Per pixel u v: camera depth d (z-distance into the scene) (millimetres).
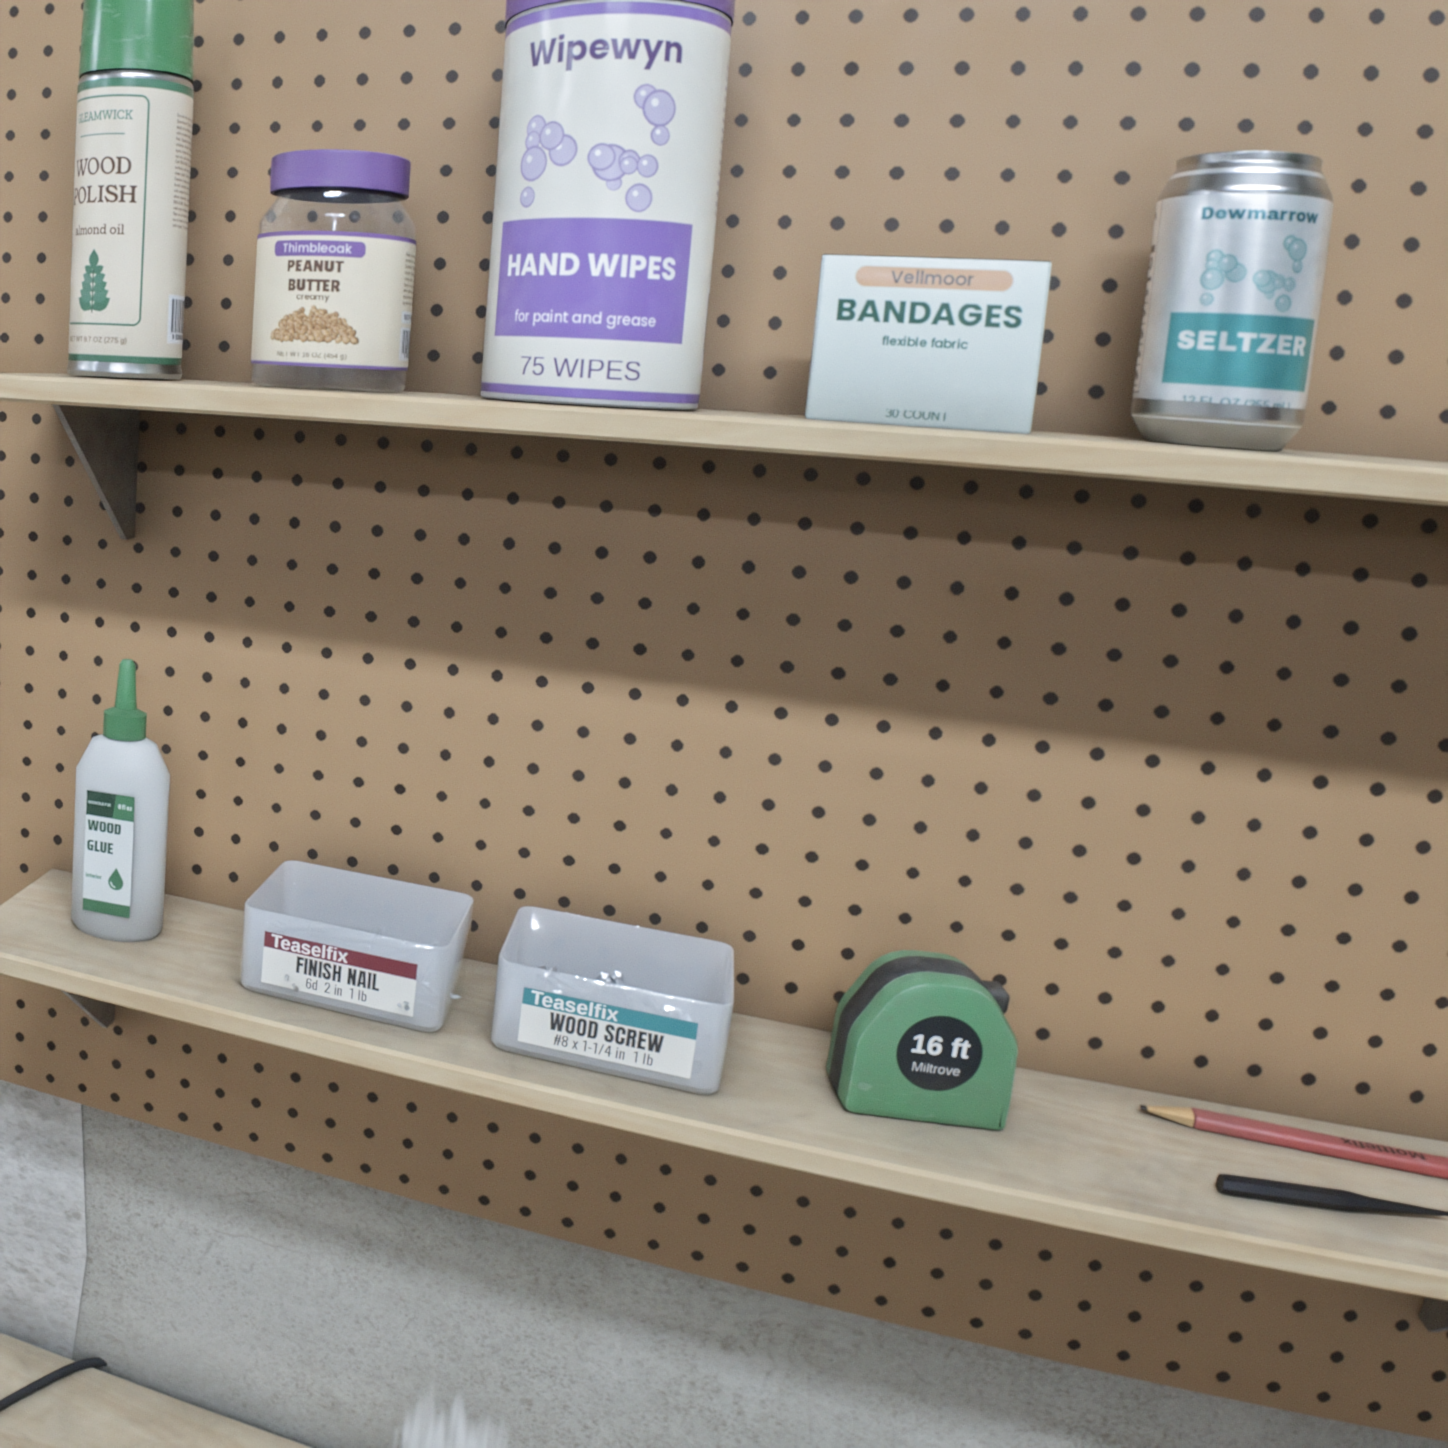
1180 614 599
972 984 590
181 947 774
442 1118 793
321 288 646
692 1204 735
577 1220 766
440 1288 835
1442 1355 579
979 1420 703
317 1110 828
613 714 720
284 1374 893
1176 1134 587
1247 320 498
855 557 658
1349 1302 596
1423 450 547
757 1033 688
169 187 702
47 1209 958
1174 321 520
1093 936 632
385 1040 674
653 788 716
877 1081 603
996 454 517
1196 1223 519
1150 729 610
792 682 679
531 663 736
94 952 763
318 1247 868
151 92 687
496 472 730
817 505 663
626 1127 617
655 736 712
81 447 748
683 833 712
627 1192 751
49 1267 965
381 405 622
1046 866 638
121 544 833
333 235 640
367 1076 811
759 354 665
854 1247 700
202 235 783
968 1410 705
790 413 663
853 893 679
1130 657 611
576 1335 800
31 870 894
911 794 661
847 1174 576
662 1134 610
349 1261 860
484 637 745
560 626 726
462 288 724
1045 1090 630
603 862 733
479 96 706
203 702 824
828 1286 708
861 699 666
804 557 669
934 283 559
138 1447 878
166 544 820
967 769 648
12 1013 917
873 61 624
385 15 721
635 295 580
